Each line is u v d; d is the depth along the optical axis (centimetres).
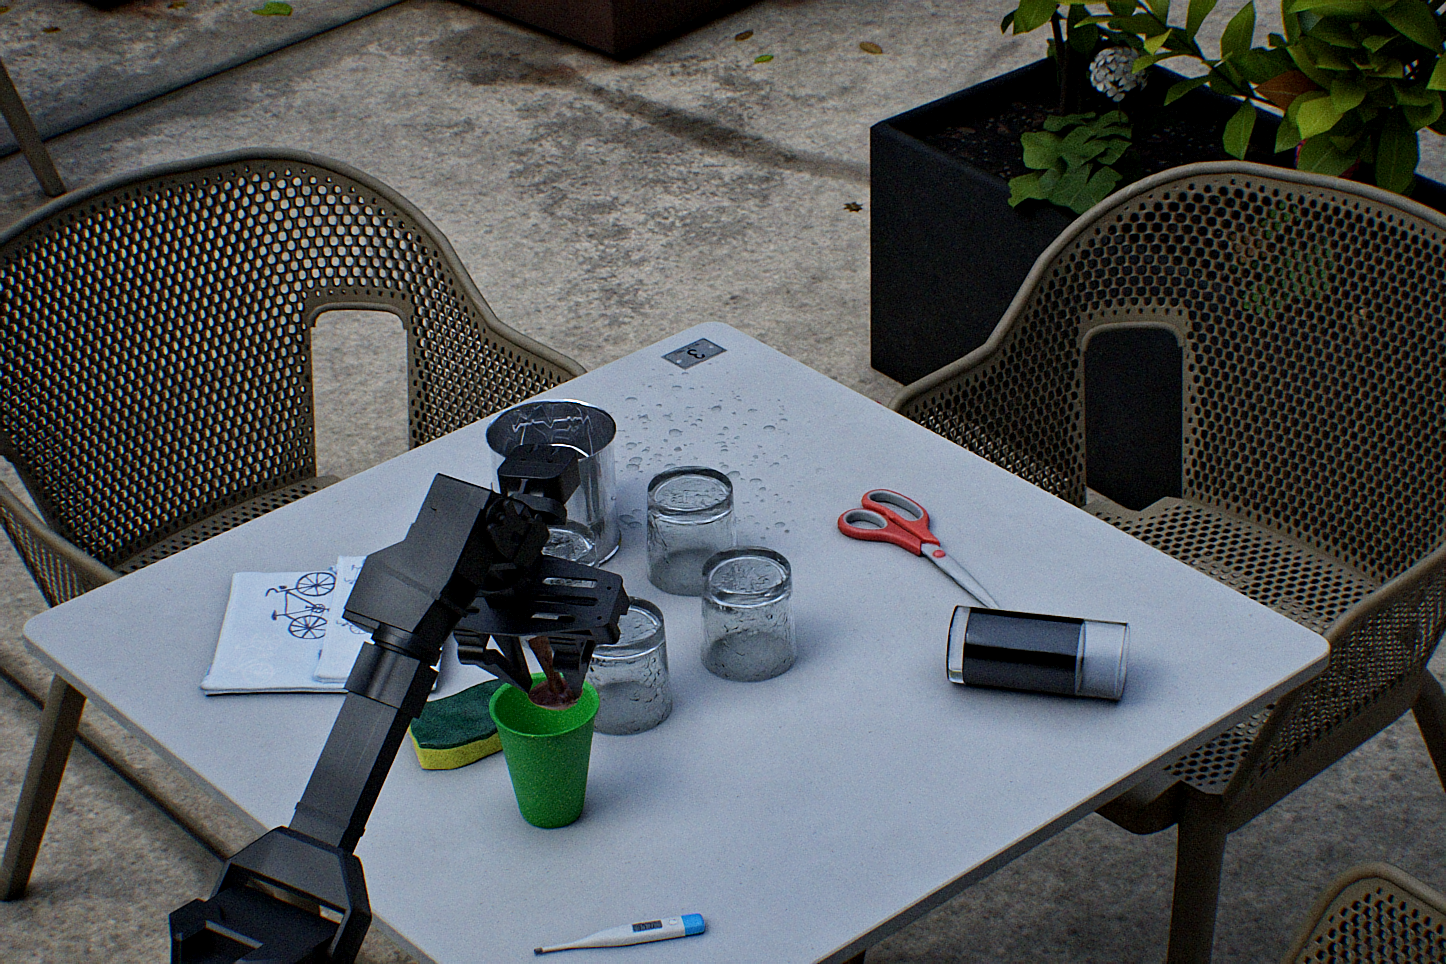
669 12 549.5
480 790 249.4
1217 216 330.0
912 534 278.6
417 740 251.1
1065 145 410.3
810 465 290.3
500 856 242.2
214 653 266.5
